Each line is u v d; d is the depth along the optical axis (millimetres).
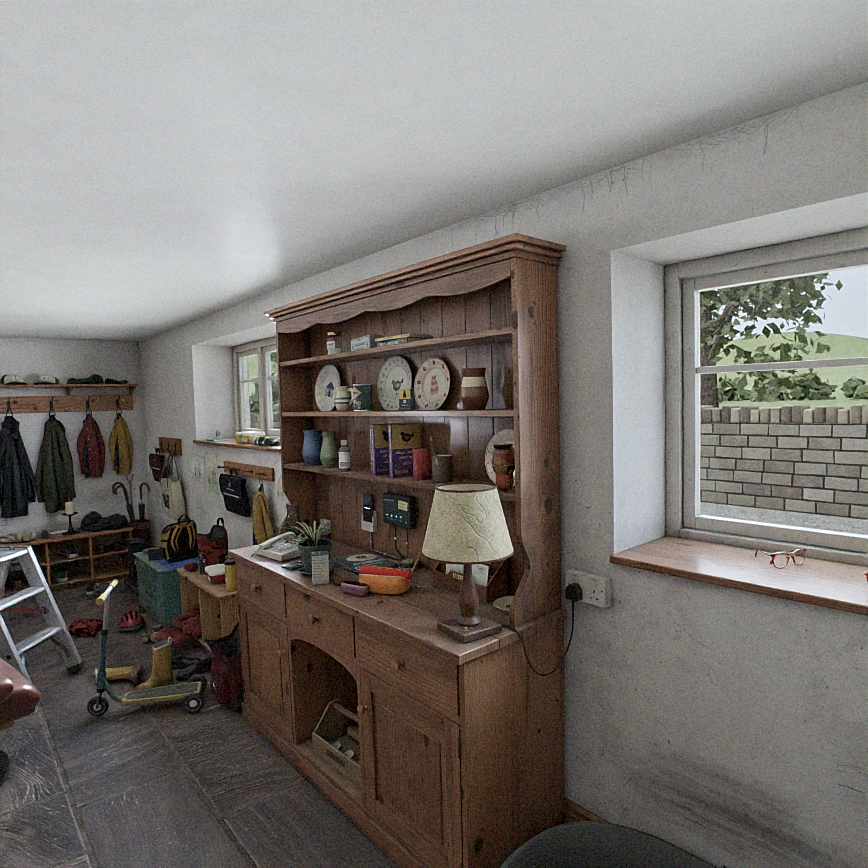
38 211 1875
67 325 4395
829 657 1328
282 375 2911
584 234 1771
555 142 1508
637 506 1844
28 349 5043
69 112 1255
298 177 1698
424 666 1722
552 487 1844
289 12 964
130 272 2787
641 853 1659
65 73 1104
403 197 1897
